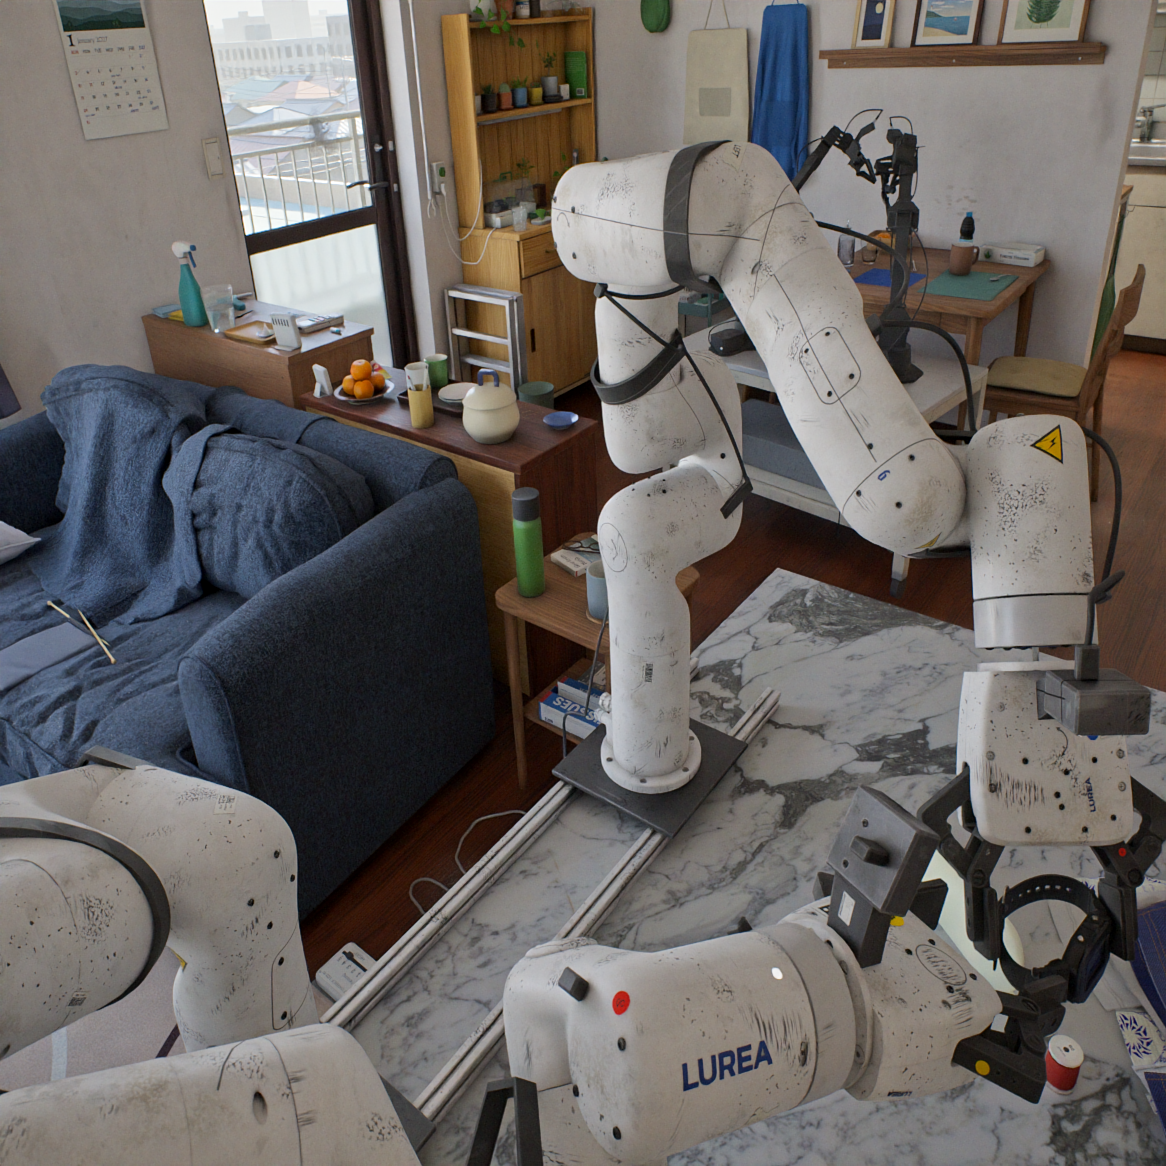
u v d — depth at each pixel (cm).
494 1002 90.1
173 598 229.7
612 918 97.7
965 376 66.8
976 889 60.5
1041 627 58.7
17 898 47.4
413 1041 87.1
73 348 310.9
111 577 244.6
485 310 442.0
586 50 458.4
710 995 42.3
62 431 263.1
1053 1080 79.6
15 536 251.2
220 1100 35.6
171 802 61.9
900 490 59.4
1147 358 489.5
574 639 203.6
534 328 437.9
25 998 46.0
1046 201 359.0
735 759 113.2
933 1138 77.3
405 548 206.7
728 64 415.8
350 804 208.1
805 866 102.2
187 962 60.5
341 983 191.8
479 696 241.2
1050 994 53.3
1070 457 59.5
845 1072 45.7
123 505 247.2
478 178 416.9
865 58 382.0
